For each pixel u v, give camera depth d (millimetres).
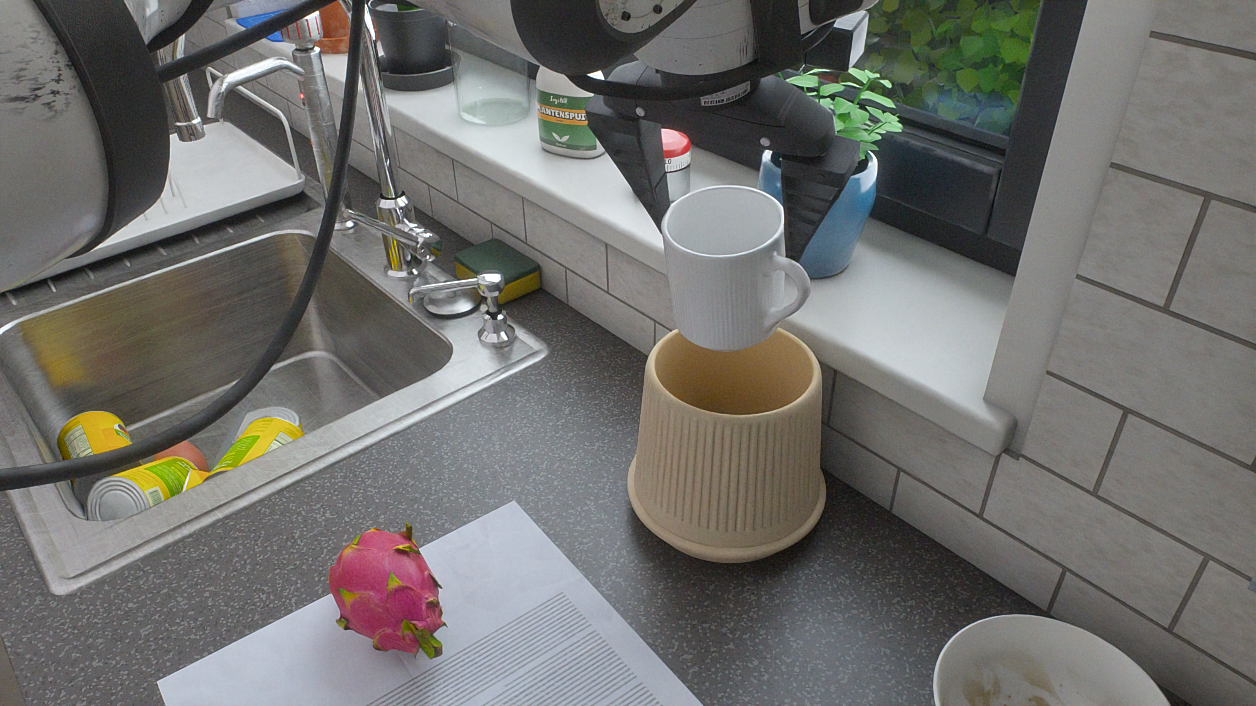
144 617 706
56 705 644
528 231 1067
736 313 613
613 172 1007
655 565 741
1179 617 607
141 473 971
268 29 403
